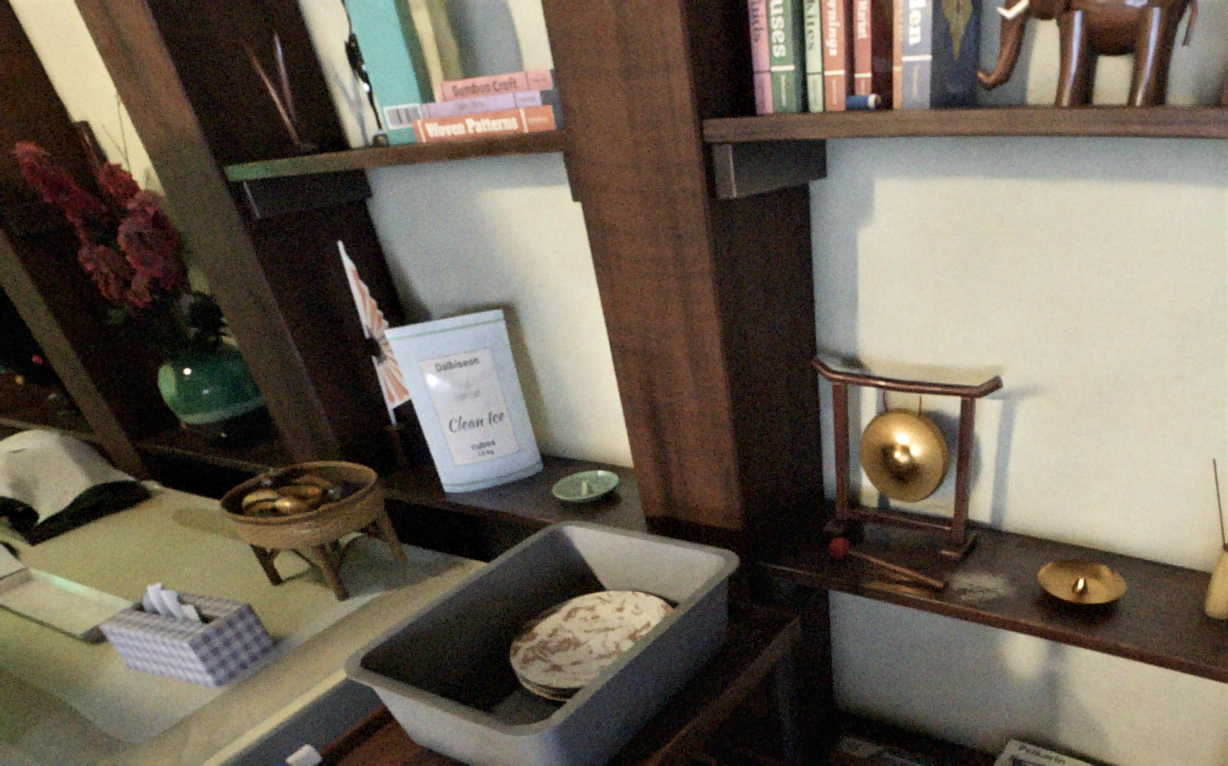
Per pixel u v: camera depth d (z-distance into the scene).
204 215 1.290
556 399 1.560
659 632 0.915
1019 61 0.877
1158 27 0.679
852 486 1.382
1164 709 1.379
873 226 1.079
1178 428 1.070
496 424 1.478
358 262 1.469
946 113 0.739
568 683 0.987
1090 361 1.067
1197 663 1.007
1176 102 0.837
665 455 1.180
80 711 1.185
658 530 1.290
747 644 1.116
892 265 1.103
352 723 1.250
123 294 1.648
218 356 1.738
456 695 1.049
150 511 1.810
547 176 1.247
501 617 1.091
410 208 1.410
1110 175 0.913
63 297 1.757
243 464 1.791
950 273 1.075
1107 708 1.435
